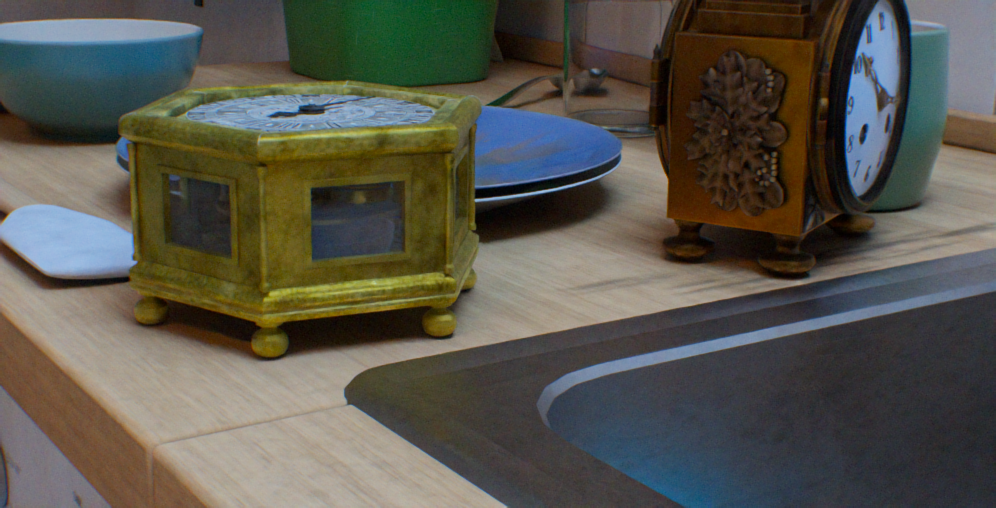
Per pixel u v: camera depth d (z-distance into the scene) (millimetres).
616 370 487
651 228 683
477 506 379
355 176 489
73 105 848
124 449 440
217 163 487
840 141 579
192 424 433
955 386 588
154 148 505
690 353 504
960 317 581
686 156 611
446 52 1135
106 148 864
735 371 518
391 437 425
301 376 475
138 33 956
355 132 482
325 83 590
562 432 472
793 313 543
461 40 1139
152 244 516
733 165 594
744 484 531
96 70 837
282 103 556
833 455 555
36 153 845
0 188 698
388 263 502
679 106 607
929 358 576
